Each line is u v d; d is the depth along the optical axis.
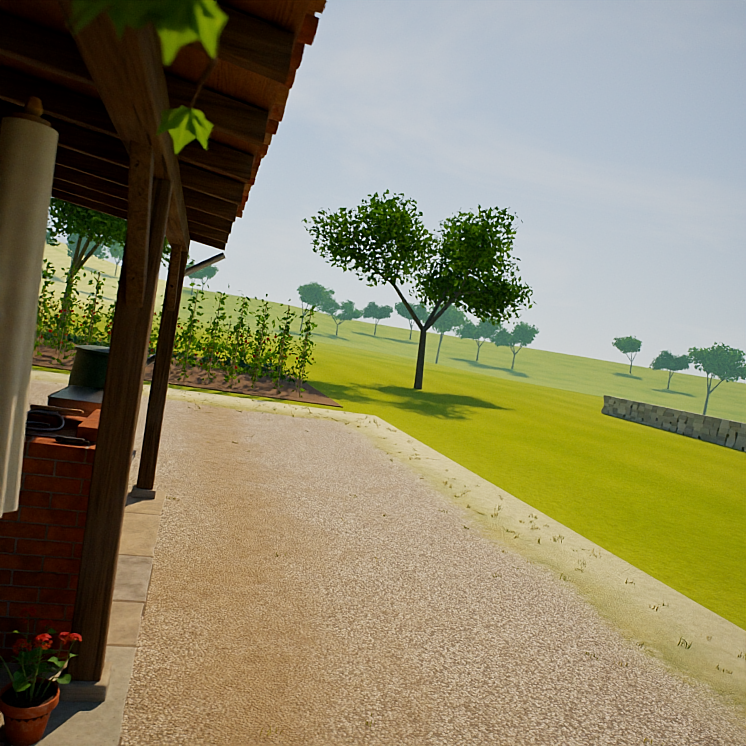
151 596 3.504
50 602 2.647
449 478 8.339
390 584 4.288
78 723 2.336
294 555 4.535
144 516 4.818
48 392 9.817
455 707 2.891
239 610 3.518
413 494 7.074
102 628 2.494
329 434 10.371
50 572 2.640
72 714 2.380
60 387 10.541
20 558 2.600
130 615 3.242
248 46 1.449
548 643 3.745
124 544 4.189
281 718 2.593
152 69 1.401
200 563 4.097
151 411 5.258
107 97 1.520
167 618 3.284
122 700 2.525
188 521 4.881
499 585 4.609
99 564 2.470
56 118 2.952
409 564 4.750
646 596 4.871
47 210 1.512
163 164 2.151
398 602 4.003
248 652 3.084
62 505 2.626
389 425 12.821
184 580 3.792
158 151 1.973
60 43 1.876
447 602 4.132
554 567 5.244
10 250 1.443
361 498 6.510
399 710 2.794
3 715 2.159
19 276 1.457
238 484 6.250
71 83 2.349
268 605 3.646
